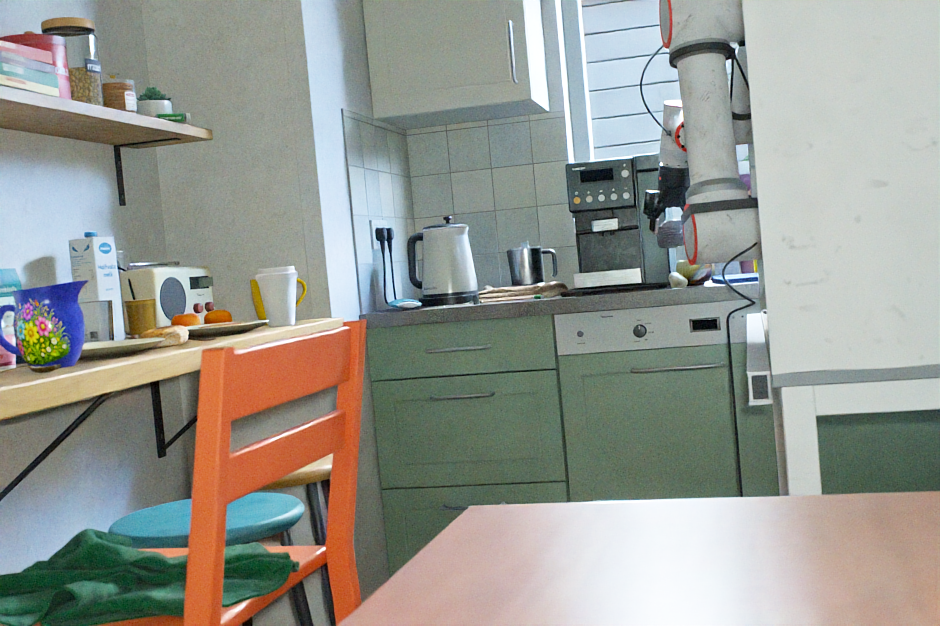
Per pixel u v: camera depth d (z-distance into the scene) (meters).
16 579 1.377
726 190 2.091
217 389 1.124
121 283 2.517
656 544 1.042
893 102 1.378
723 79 2.139
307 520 2.826
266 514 1.830
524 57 3.125
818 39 1.396
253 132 2.793
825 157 1.405
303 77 2.755
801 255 1.426
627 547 1.041
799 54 1.407
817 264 1.421
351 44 3.103
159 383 2.775
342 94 2.993
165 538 1.725
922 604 0.814
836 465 2.769
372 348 3.012
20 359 1.917
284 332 2.317
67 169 2.455
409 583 0.988
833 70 1.391
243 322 2.412
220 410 1.126
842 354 1.418
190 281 2.618
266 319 2.572
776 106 1.419
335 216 2.862
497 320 2.933
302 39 2.750
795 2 1.404
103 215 2.584
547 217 3.463
